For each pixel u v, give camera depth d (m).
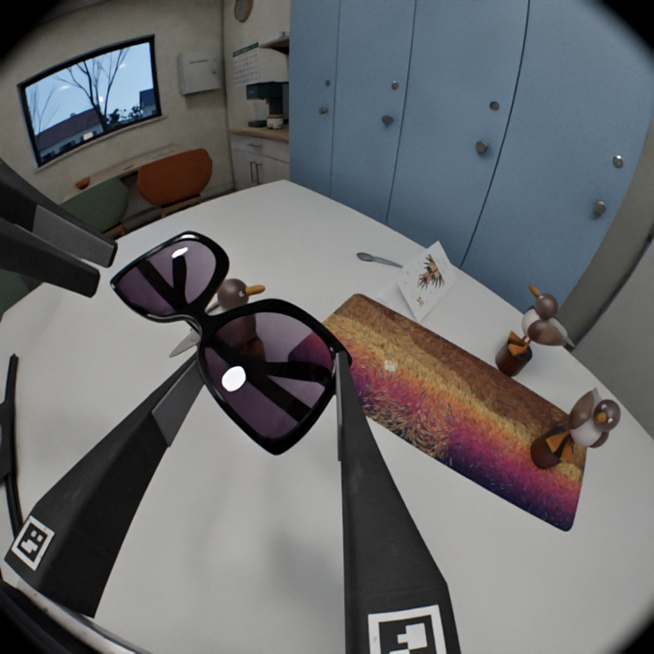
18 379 0.333
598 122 0.237
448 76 0.421
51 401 0.322
